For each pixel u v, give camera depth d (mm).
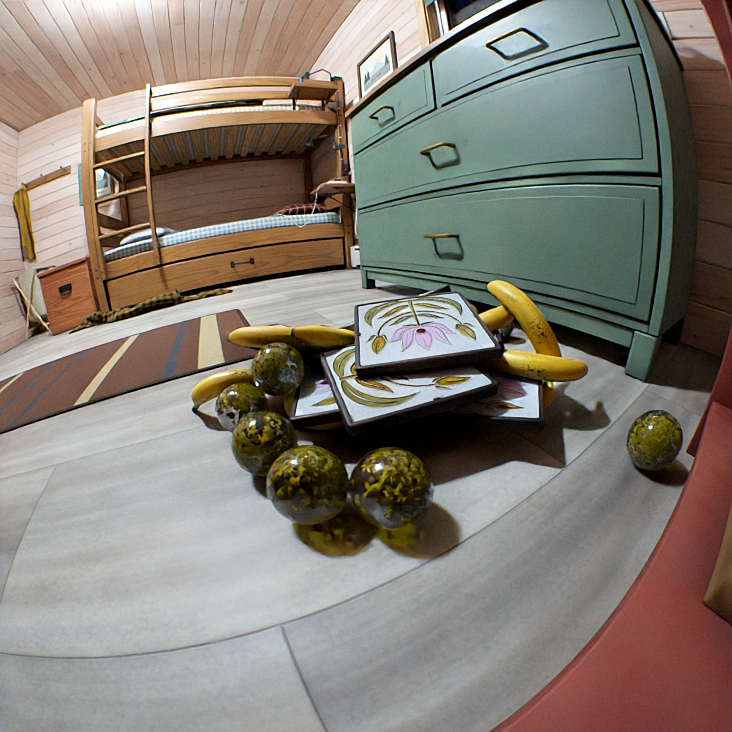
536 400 299
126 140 1256
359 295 1216
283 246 2126
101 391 507
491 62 417
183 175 2291
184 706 88
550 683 66
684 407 321
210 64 1652
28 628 85
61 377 619
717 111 210
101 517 222
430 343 335
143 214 2257
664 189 270
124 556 186
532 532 208
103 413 427
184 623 144
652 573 86
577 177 408
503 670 114
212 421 398
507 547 200
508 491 254
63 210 1770
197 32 1126
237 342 387
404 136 789
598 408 358
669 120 205
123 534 208
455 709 97
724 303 427
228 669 119
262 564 200
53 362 791
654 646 54
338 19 1345
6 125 796
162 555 196
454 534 220
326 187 1804
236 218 2734
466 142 598
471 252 725
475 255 716
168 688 96
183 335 859
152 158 1776
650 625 64
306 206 2248
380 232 1097
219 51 1489
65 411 431
